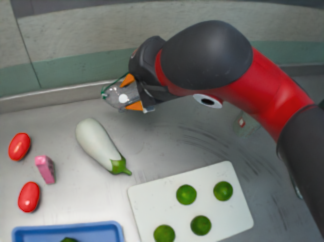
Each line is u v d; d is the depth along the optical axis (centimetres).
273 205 68.3
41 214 59.5
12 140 62.9
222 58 30.4
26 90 66.1
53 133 69.7
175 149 72.5
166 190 65.6
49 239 56.7
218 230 62.4
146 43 40.0
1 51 51.7
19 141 62.7
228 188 64.7
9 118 69.7
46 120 71.1
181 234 61.0
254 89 34.3
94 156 64.0
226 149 74.4
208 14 58.6
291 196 70.1
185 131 75.3
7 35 48.5
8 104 66.9
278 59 81.1
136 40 61.2
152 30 59.6
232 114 79.9
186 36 32.6
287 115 33.9
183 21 59.1
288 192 70.6
